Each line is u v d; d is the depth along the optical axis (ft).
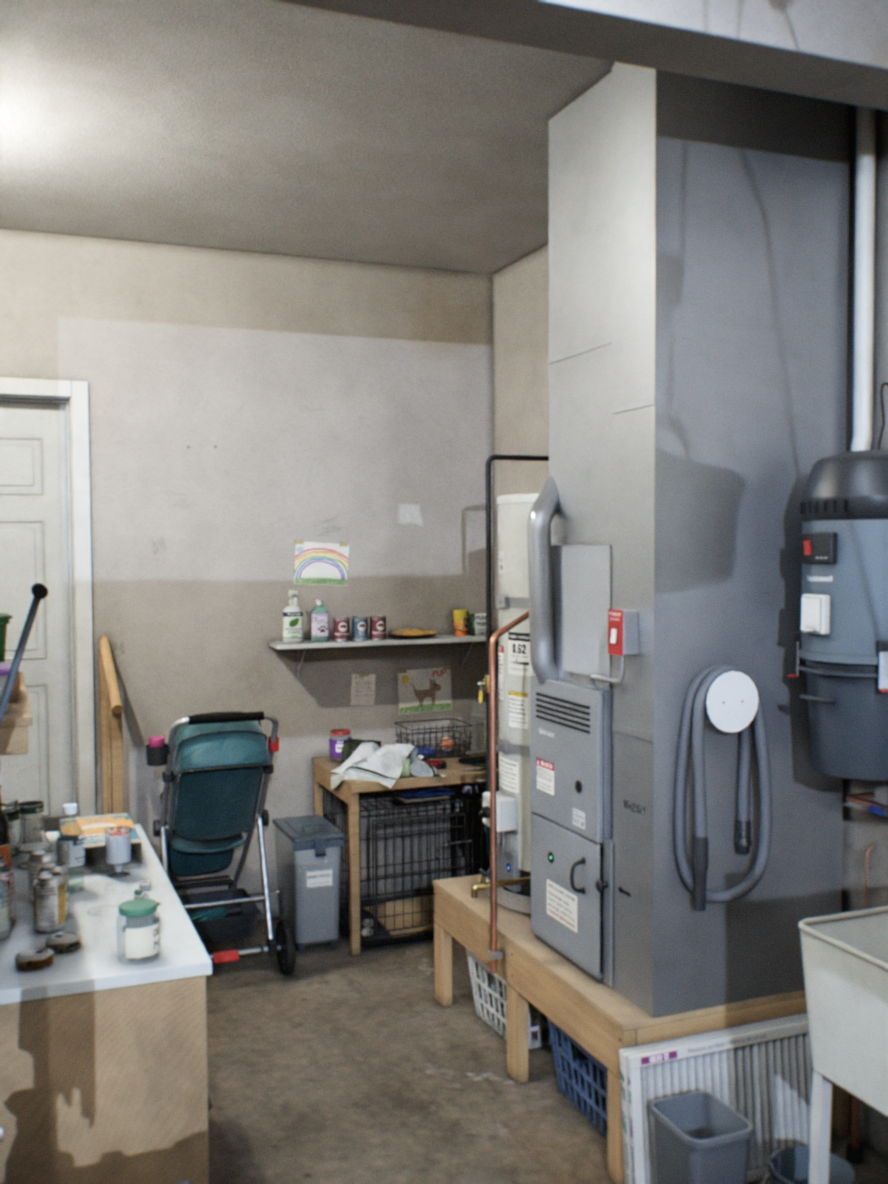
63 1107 7.107
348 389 17.396
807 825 10.485
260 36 9.681
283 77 10.528
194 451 16.554
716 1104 9.509
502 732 13.226
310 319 17.130
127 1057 7.244
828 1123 8.448
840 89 8.783
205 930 14.659
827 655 9.300
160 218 15.008
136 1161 7.291
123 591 16.252
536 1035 12.833
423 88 10.798
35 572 16.085
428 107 11.265
